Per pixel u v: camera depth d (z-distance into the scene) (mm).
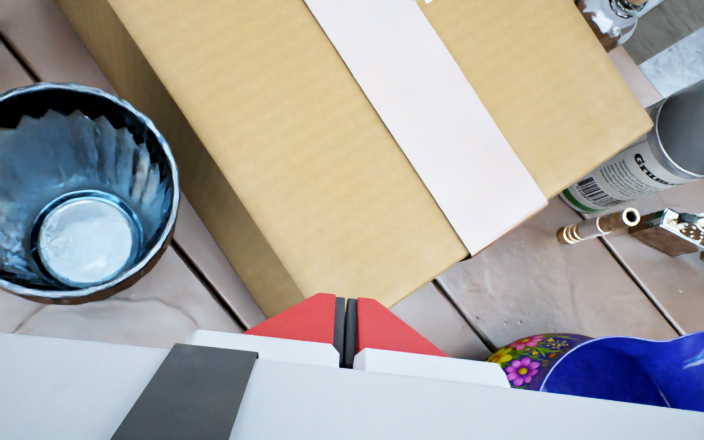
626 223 447
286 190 340
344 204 346
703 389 388
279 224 336
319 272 337
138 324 438
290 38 353
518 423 91
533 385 374
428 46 369
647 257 530
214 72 341
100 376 90
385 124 356
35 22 454
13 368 90
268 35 351
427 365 114
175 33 340
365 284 342
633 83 552
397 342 128
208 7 346
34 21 454
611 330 513
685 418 98
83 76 455
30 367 90
